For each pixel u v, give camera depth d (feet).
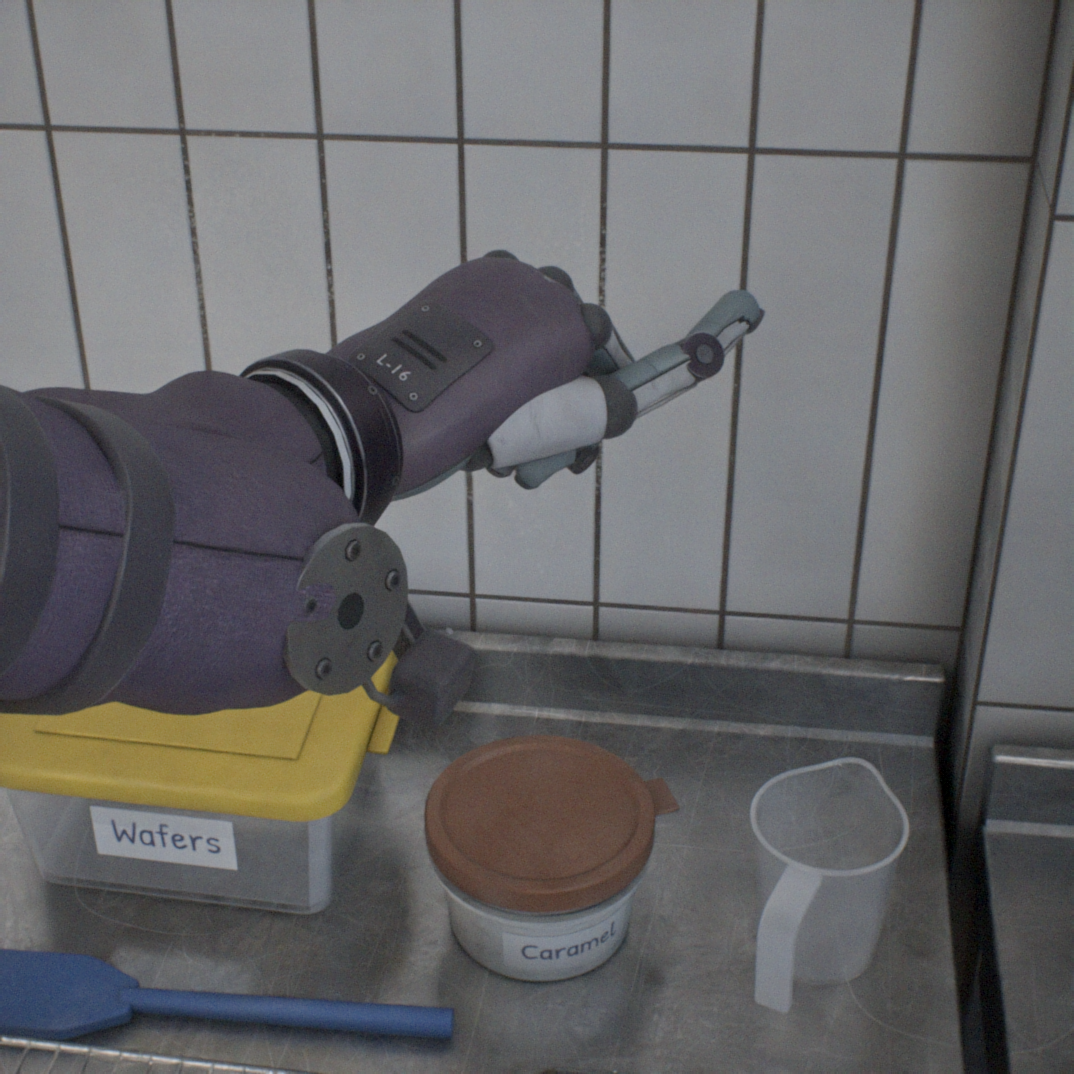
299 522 1.574
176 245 3.532
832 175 3.254
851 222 3.295
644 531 3.716
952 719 3.832
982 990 3.590
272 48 3.289
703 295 3.417
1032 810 3.541
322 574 1.576
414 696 1.814
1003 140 3.172
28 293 3.641
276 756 3.279
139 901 3.479
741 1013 3.212
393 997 3.266
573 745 3.412
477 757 3.393
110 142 3.437
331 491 1.646
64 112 3.419
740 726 3.829
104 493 1.398
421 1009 3.180
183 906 3.465
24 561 1.326
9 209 3.546
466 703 3.913
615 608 3.832
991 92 3.131
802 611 3.760
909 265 3.322
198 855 3.365
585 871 3.153
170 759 3.288
